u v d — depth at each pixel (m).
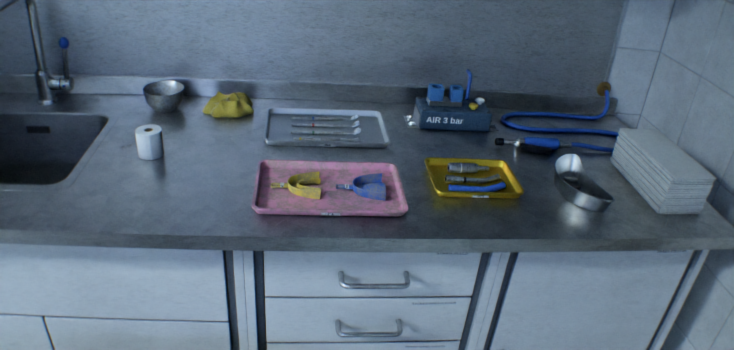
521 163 1.247
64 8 1.282
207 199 1.011
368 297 1.112
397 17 1.385
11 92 1.356
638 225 1.059
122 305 1.059
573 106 1.543
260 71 1.421
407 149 1.257
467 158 1.207
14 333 1.073
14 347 1.093
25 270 0.995
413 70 1.461
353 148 1.238
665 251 1.131
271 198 1.028
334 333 1.149
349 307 1.115
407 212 1.032
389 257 1.059
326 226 0.972
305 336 1.145
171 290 1.051
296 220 0.979
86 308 1.055
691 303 1.338
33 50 1.324
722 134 1.247
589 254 1.110
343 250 0.960
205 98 1.413
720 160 1.253
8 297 1.024
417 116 1.371
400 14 1.382
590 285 1.156
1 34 1.293
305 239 0.940
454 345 1.205
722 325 1.222
